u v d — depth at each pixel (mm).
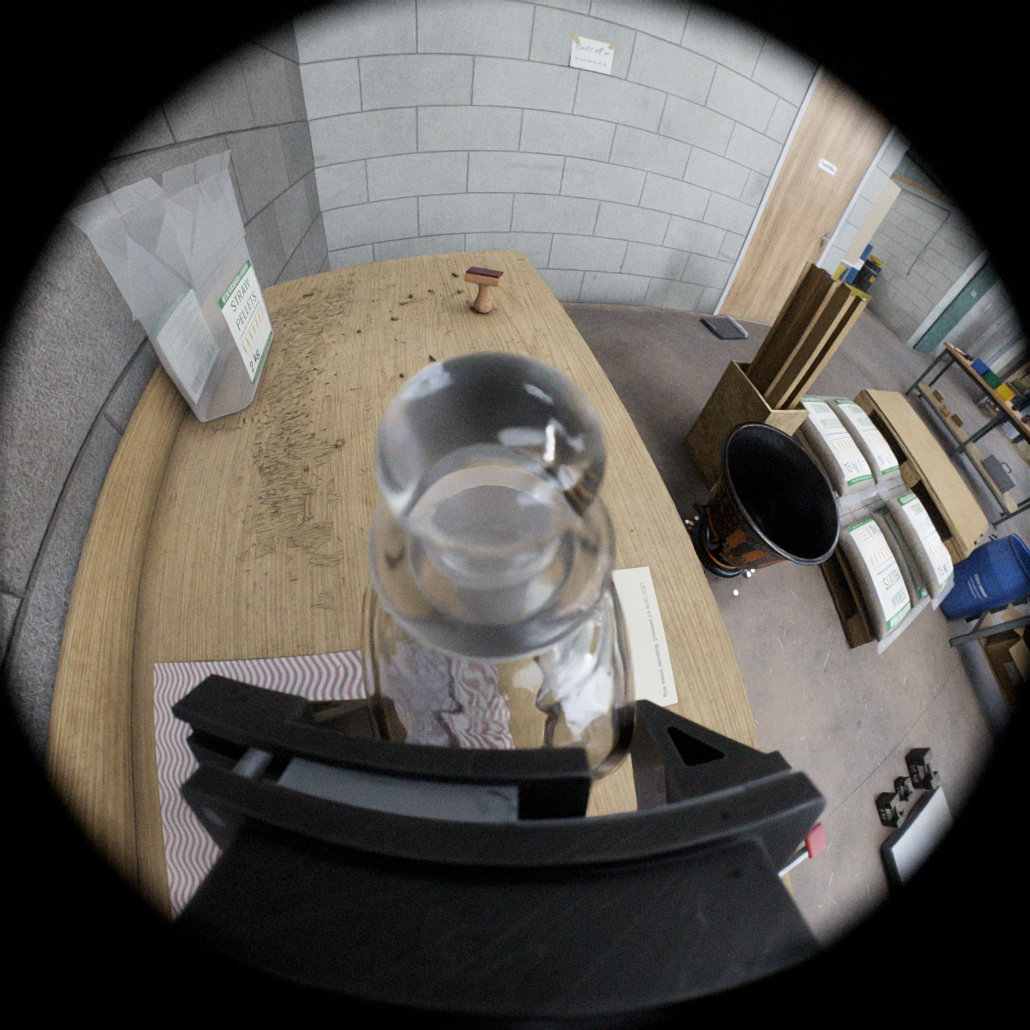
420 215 1511
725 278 2166
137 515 304
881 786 841
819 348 889
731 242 1880
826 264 1999
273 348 505
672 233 1824
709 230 1799
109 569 242
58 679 152
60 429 205
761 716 1058
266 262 791
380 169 1219
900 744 930
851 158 1168
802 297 892
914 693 1055
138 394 343
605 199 1596
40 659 153
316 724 66
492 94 991
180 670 257
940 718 970
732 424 1315
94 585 216
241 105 432
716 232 1812
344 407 444
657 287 2210
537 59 857
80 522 233
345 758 50
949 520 1116
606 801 253
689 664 321
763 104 987
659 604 351
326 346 508
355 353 501
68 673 159
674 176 1457
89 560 214
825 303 806
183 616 287
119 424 306
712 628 340
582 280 2095
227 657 278
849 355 2791
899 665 1140
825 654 1182
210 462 386
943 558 1027
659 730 88
